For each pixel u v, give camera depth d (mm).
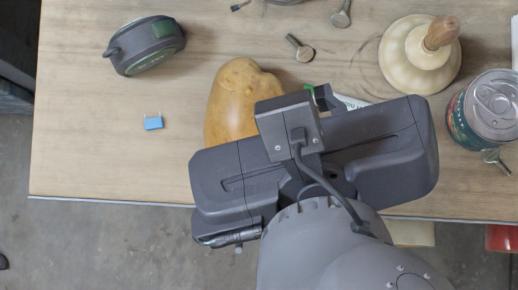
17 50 1244
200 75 967
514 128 863
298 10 971
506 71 869
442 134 964
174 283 1828
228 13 971
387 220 1012
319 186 743
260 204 746
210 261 1831
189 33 969
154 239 1833
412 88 956
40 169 961
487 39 969
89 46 969
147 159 962
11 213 1836
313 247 657
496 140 863
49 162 961
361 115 770
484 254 1833
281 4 964
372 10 971
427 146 725
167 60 968
